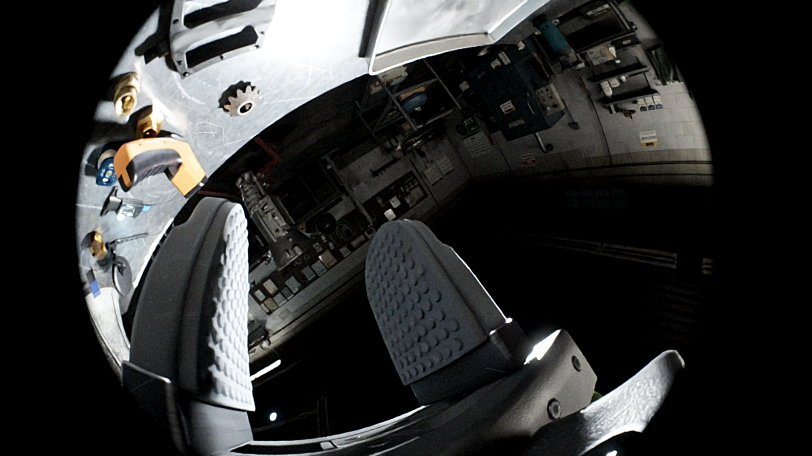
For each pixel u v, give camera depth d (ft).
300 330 15.473
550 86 5.525
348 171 16.122
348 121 9.388
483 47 5.858
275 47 0.480
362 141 15.736
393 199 17.265
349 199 16.304
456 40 1.125
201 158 0.696
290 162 9.226
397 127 15.128
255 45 0.359
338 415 8.442
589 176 8.180
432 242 0.183
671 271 2.463
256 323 14.106
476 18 0.870
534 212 14.472
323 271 15.804
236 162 5.179
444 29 0.944
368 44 0.799
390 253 0.213
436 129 18.274
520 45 4.827
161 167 0.315
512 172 14.241
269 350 14.476
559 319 6.927
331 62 0.822
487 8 0.740
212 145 0.703
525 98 6.802
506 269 10.041
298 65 0.685
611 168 6.430
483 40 1.194
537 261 11.138
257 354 14.037
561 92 6.772
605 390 2.382
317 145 9.775
